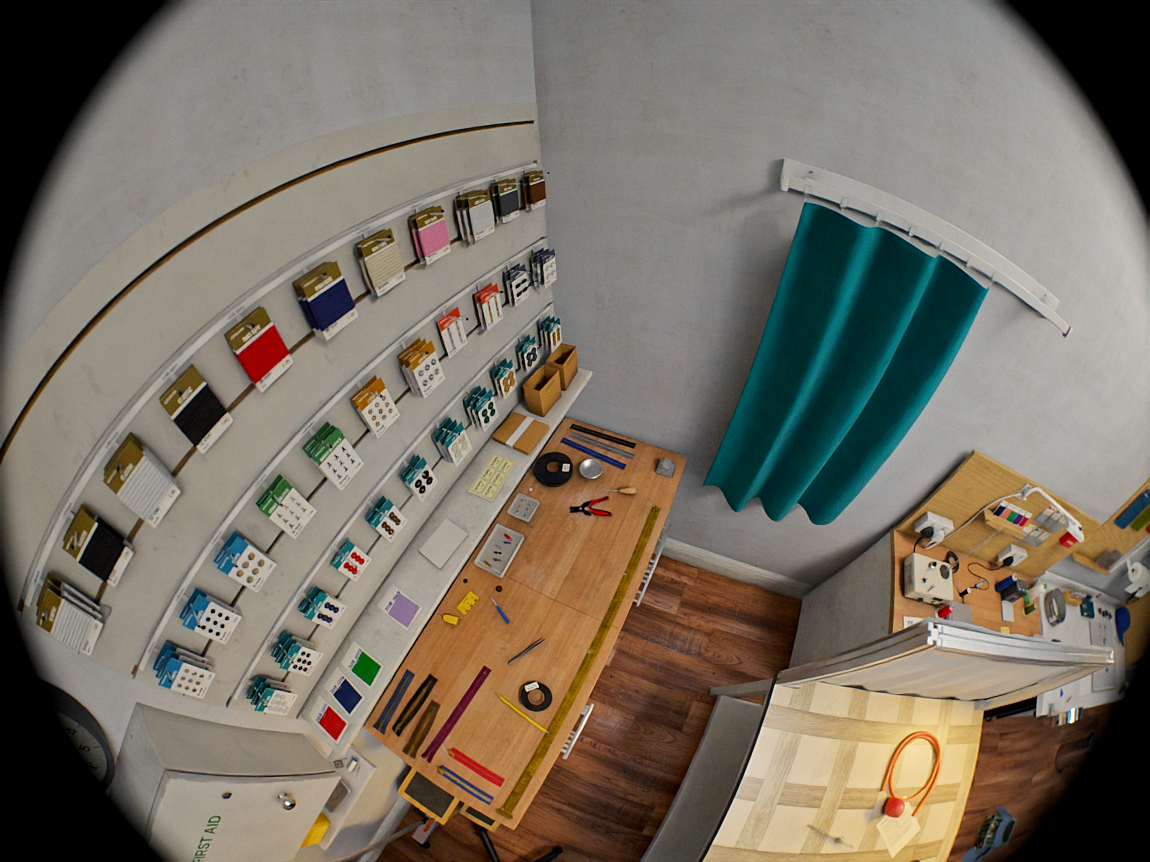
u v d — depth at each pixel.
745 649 1.529
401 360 0.568
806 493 1.087
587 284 0.971
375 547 0.639
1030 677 0.305
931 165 0.346
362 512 0.588
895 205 0.445
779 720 0.731
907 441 0.795
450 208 0.551
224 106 0.139
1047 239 0.232
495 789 0.577
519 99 0.572
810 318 0.650
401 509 0.697
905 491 0.905
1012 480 0.581
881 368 0.596
